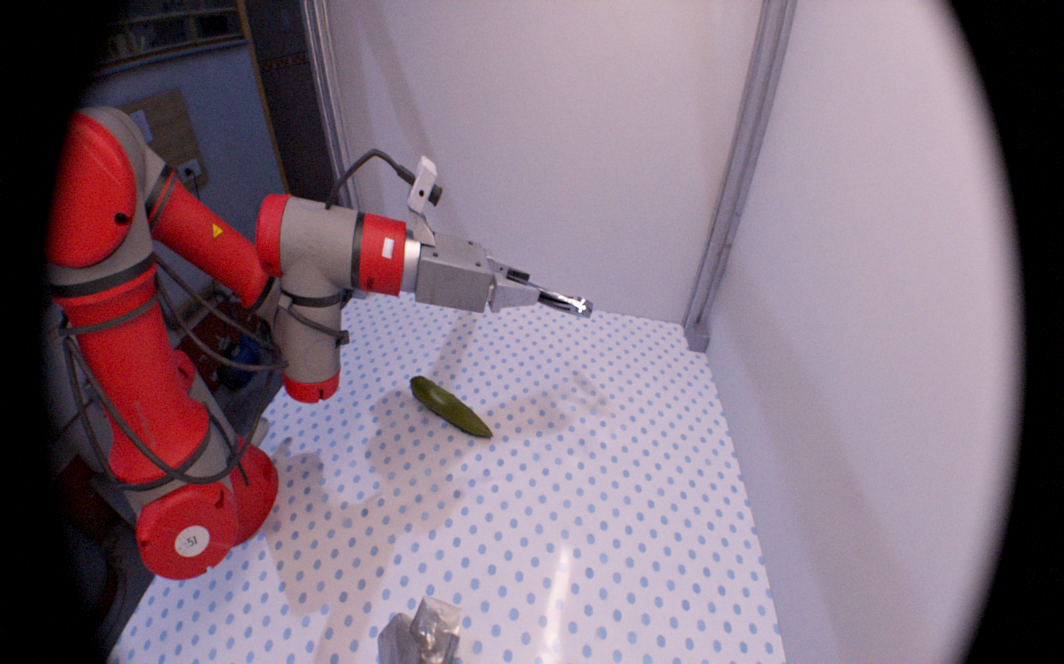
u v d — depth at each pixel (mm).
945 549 153
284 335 276
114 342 155
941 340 176
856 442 255
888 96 221
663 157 543
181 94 1097
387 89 557
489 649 319
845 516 255
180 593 304
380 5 480
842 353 284
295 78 2115
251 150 1562
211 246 257
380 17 491
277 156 1760
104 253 132
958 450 155
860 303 263
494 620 338
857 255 269
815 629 265
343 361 601
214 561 241
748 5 395
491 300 343
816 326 328
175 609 290
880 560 208
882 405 229
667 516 422
